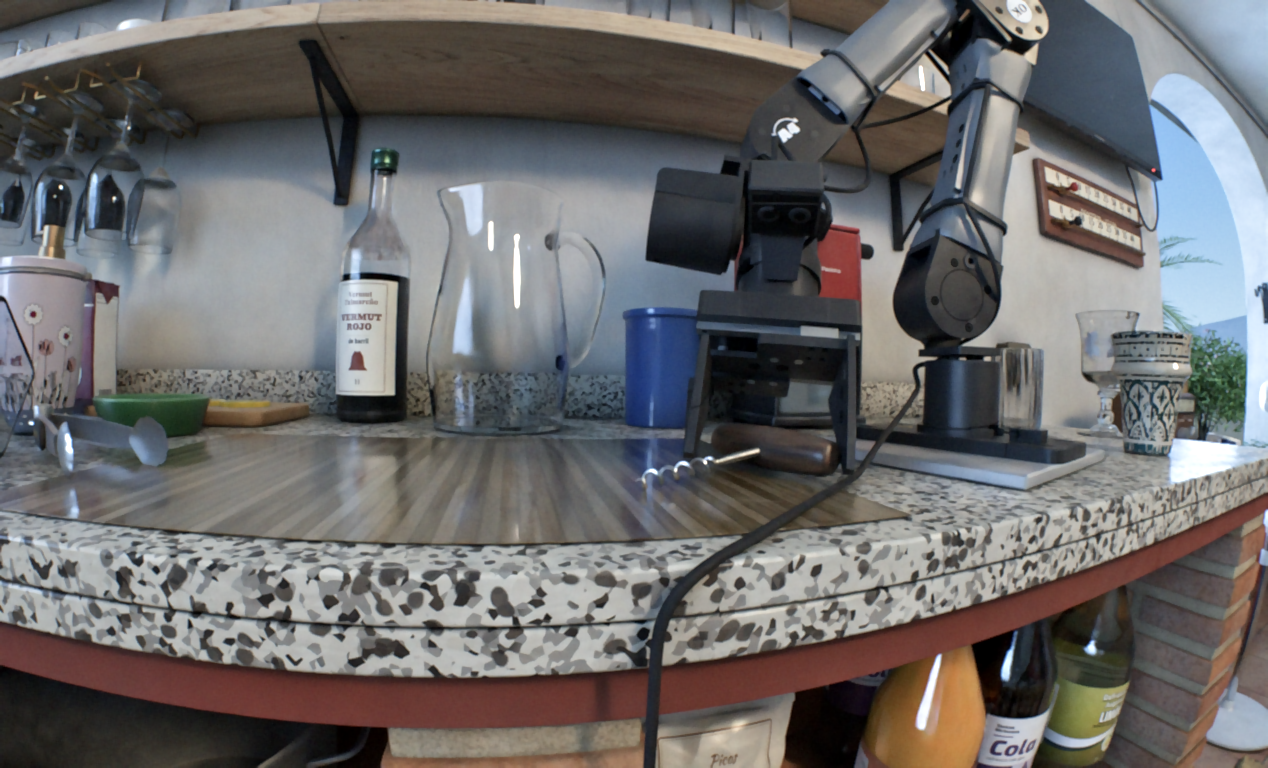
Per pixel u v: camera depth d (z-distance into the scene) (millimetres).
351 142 621
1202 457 298
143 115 512
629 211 704
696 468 316
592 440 442
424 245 654
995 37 315
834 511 211
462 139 657
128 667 130
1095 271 918
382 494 224
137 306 574
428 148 648
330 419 557
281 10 404
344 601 135
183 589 125
